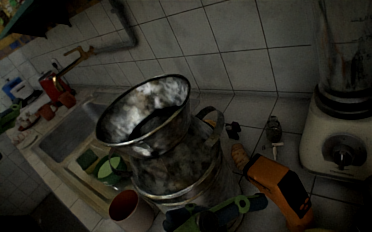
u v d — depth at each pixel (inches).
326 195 15.26
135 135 15.21
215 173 13.23
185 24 26.86
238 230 16.01
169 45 30.92
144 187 12.78
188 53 29.86
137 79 42.15
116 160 27.30
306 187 16.44
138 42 34.41
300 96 24.38
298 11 18.72
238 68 26.78
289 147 20.04
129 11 30.86
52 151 45.57
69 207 25.13
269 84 25.75
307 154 15.74
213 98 31.42
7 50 72.68
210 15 24.09
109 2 31.94
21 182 77.30
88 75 54.45
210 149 13.02
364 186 10.08
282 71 23.64
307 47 20.36
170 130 10.78
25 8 29.07
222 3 22.36
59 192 28.18
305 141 15.93
